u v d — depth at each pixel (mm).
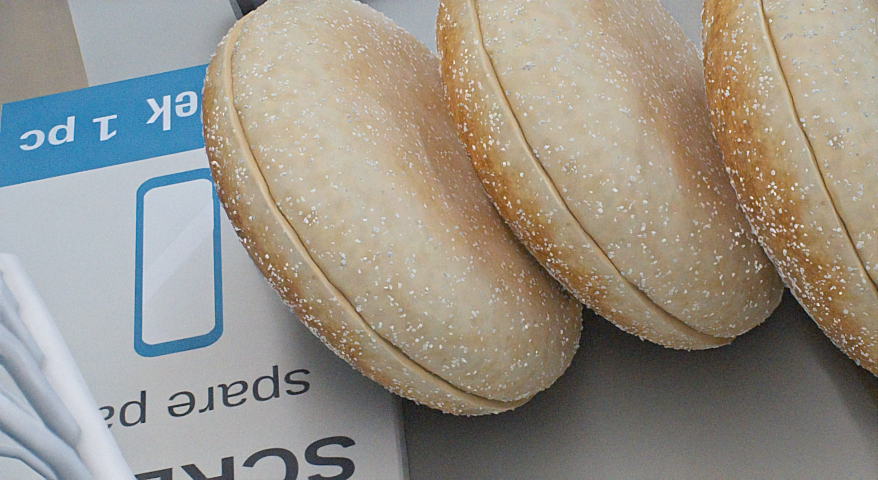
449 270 474
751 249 496
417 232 472
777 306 549
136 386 539
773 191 454
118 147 607
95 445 142
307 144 468
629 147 471
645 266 476
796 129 447
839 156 445
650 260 475
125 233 581
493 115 473
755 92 454
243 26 497
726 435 523
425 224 474
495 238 498
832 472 511
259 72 479
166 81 625
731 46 461
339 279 467
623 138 471
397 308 469
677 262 477
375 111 484
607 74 477
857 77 449
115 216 587
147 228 581
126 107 620
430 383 484
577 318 524
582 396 539
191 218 581
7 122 624
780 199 454
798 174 448
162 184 593
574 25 481
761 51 454
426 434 539
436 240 474
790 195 451
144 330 553
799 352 537
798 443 518
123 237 580
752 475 514
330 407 523
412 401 547
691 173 483
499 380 491
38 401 141
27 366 139
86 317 560
